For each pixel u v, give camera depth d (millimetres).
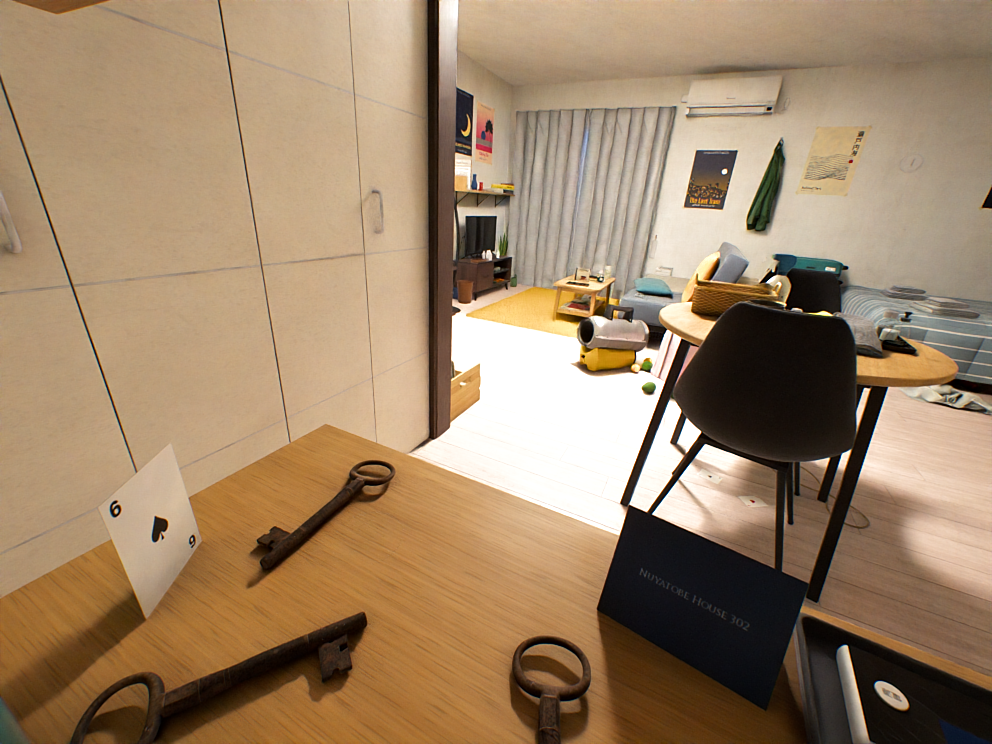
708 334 1118
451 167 1532
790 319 947
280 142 959
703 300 1440
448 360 1837
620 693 227
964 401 2600
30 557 724
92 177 686
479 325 3687
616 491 1629
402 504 356
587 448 1908
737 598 235
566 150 4841
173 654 232
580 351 2850
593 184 4810
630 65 4022
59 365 701
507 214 5540
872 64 3592
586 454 1861
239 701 212
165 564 266
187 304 859
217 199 865
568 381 2628
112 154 702
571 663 240
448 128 1464
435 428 1881
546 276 5428
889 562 1372
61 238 669
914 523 1562
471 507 358
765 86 3796
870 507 1635
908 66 3502
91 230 700
